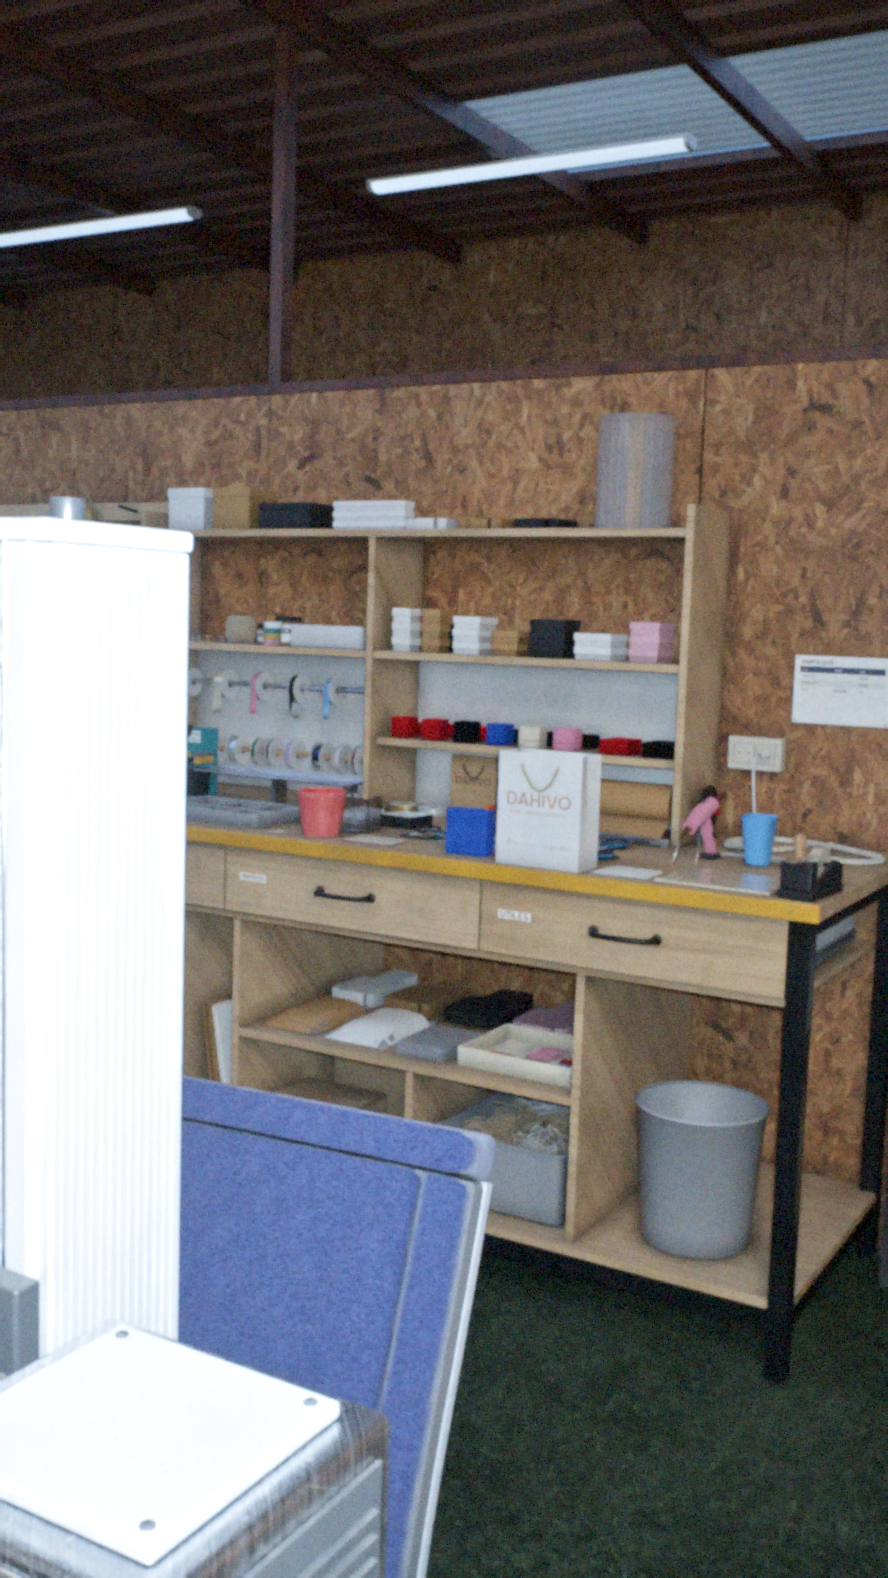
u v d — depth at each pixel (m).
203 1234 1.121
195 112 4.763
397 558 3.593
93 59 4.333
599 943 2.776
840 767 3.216
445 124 4.557
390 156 5.147
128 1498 0.400
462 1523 2.234
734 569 3.302
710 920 2.660
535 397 3.517
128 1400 0.449
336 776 3.880
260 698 3.816
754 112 4.389
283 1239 1.095
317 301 6.698
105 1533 0.387
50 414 4.311
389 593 3.575
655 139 4.614
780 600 3.254
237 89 4.541
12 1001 0.540
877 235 5.432
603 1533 2.221
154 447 4.122
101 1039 0.560
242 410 3.958
